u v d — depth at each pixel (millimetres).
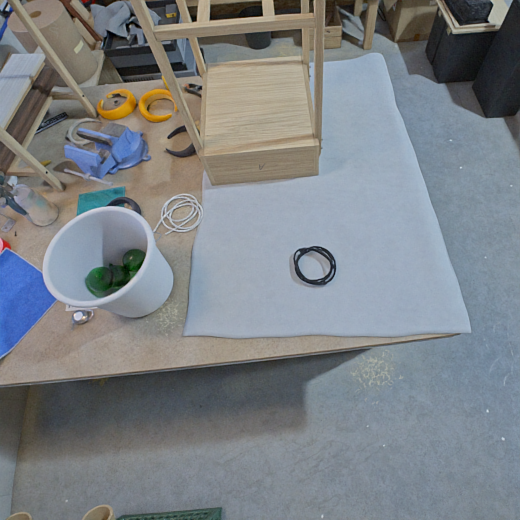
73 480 1667
